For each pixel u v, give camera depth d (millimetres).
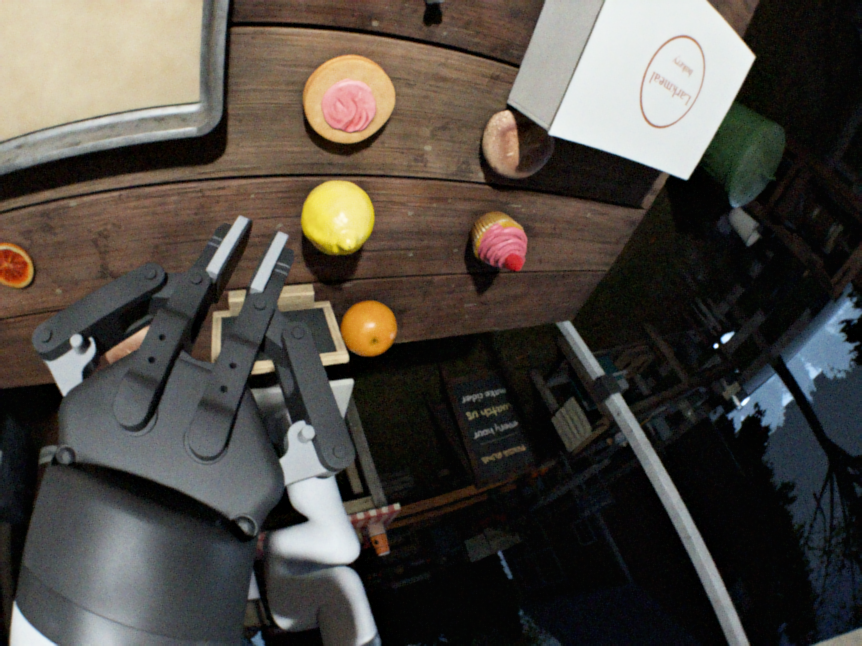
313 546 560
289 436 129
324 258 412
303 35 228
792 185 1330
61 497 60
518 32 276
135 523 65
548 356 3132
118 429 92
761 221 1729
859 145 2264
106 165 232
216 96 215
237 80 235
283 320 148
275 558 533
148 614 56
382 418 2901
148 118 218
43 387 1355
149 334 107
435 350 2418
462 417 2381
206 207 309
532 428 4743
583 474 5214
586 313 2798
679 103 294
